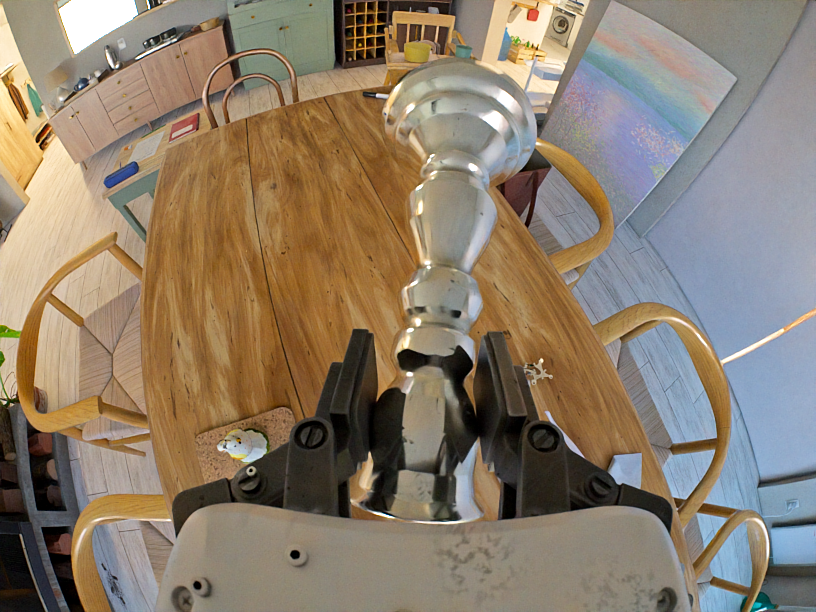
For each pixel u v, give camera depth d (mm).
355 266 556
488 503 398
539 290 569
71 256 1328
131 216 1052
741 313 1192
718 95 793
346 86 2325
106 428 598
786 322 873
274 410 427
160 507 368
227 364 453
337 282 538
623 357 874
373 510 82
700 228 1345
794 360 828
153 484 894
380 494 88
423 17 1159
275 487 65
